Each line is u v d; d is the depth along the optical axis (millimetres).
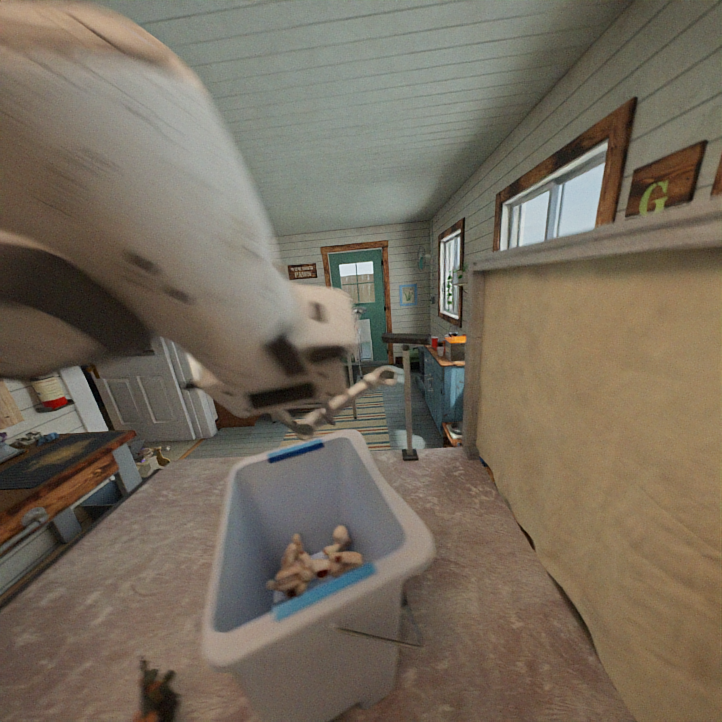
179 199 95
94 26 74
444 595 552
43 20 68
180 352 2552
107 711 436
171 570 653
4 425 1290
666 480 319
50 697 457
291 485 557
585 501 466
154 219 94
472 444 968
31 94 67
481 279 790
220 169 104
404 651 474
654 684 352
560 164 1241
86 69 70
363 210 3190
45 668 495
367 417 2967
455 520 718
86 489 1136
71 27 71
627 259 356
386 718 403
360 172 2086
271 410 297
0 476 1052
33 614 585
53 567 688
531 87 1281
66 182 80
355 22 883
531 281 577
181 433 2799
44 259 95
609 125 982
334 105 1282
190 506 849
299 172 1986
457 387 2215
